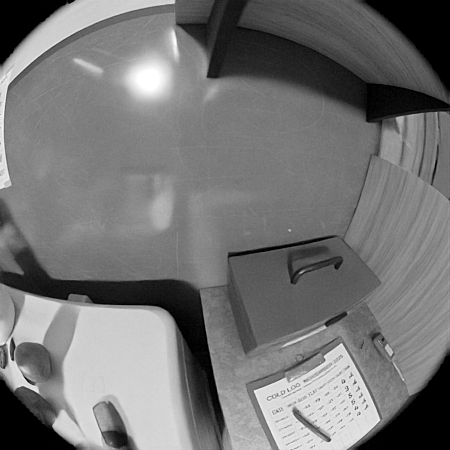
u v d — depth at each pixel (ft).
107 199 0.743
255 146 0.745
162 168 0.726
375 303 0.840
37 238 0.732
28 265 0.822
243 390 0.594
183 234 0.948
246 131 0.698
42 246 0.776
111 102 0.501
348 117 0.689
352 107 0.649
